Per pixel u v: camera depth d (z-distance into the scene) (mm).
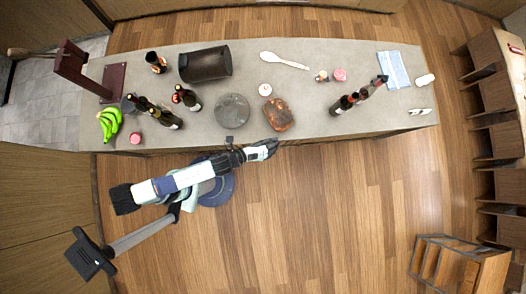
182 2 1904
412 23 2754
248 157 823
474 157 2528
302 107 1200
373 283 1919
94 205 1432
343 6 2500
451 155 2438
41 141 1406
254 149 830
